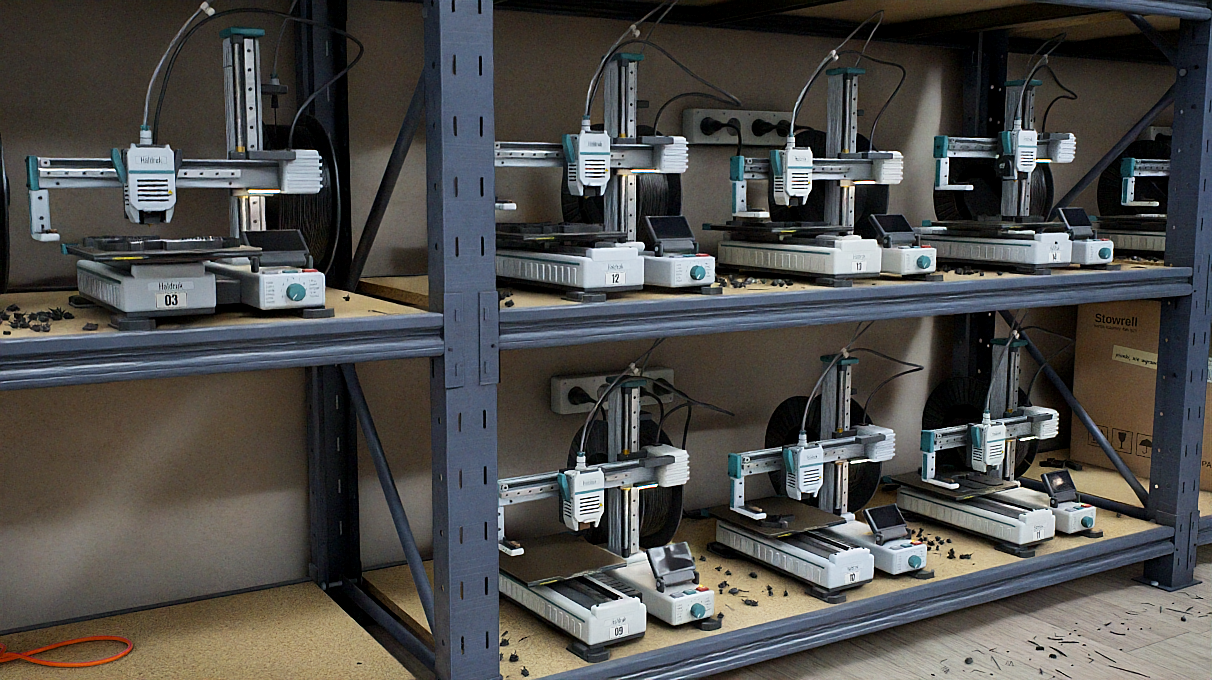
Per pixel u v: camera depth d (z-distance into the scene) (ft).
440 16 4.751
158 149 4.717
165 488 6.489
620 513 6.461
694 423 8.316
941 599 6.736
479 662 5.191
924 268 6.524
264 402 6.717
